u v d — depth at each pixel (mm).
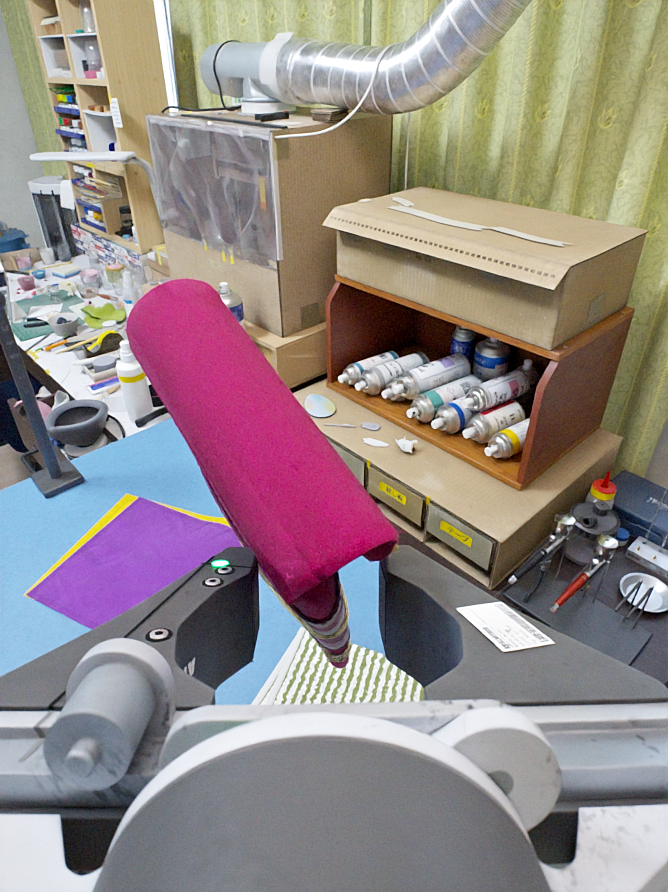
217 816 55
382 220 937
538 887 57
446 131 1172
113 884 56
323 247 1134
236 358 152
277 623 651
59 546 757
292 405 150
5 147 2719
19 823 80
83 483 865
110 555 739
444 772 64
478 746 70
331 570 124
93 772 78
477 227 881
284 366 1167
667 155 878
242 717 74
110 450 933
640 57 869
